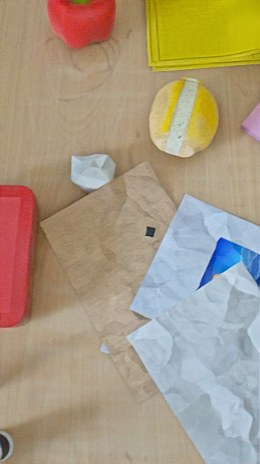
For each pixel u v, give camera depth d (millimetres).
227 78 608
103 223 516
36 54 622
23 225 471
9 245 461
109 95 595
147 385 446
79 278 493
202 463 414
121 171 550
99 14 572
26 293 444
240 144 566
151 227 516
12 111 584
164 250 504
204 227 517
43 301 483
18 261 455
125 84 602
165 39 621
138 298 481
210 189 541
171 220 521
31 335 467
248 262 500
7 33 637
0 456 381
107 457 416
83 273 495
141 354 457
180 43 618
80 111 584
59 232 512
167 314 473
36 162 554
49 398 440
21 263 454
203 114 525
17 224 471
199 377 448
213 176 548
